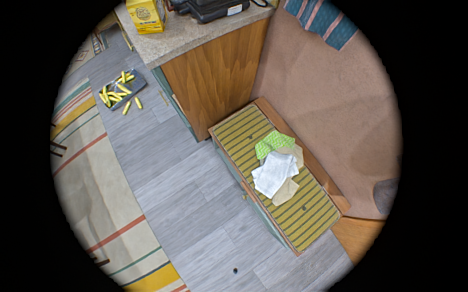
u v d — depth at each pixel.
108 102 1.316
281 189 0.683
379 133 0.413
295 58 0.546
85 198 1.102
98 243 1.006
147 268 0.975
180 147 1.237
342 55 0.390
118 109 1.335
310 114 0.648
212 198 1.128
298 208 0.680
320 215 0.670
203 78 0.593
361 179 0.573
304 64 0.527
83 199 1.099
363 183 0.572
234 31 0.479
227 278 0.971
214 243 1.040
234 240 1.047
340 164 0.644
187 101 0.655
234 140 0.771
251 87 0.902
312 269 0.981
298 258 1.008
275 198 0.675
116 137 1.257
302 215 0.671
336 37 0.311
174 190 1.141
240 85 0.807
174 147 1.236
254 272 0.984
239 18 0.447
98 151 1.216
